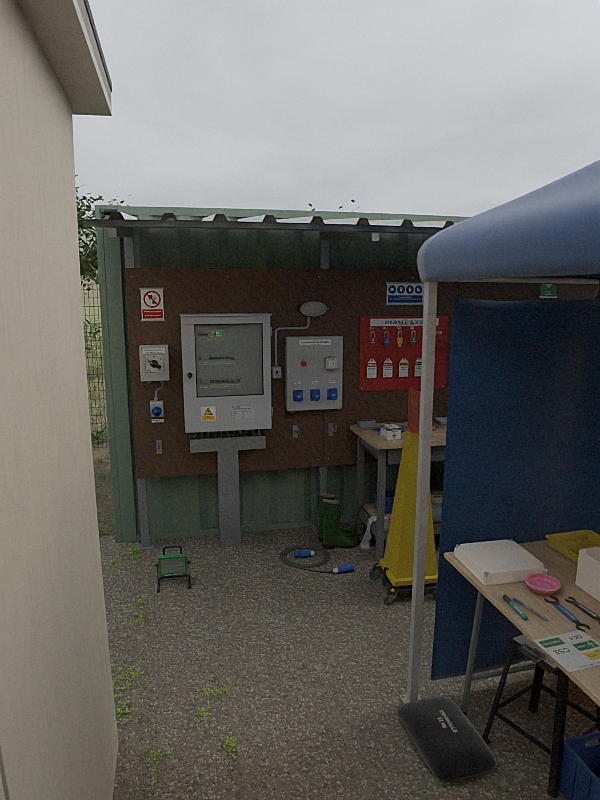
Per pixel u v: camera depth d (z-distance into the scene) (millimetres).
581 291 4553
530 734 2311
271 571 3785
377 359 4252
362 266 4265
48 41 1363
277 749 2256
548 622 1784
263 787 2069
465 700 2412
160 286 3827
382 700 2542
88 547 1863
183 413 4015
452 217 4344
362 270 4117
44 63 1422
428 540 3383
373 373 4240
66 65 1515
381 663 2810
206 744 2280
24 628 1076
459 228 1974
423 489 2330
